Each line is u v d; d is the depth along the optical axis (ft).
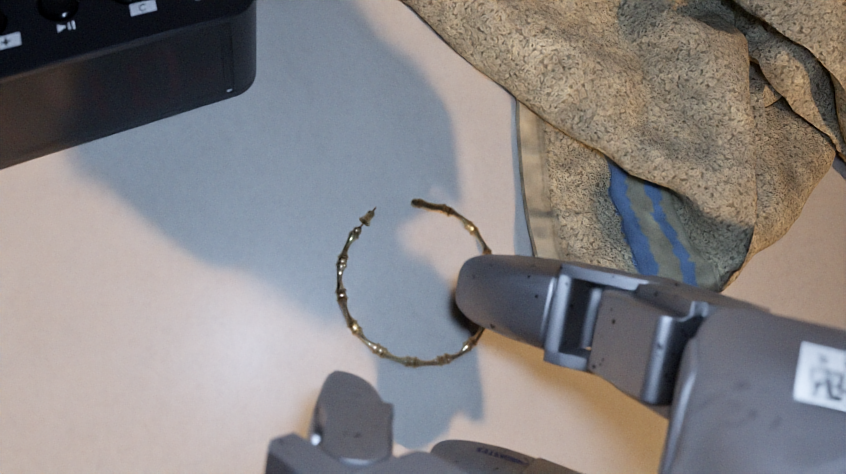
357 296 0.665
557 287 0.502
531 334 0.511
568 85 0.711
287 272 0.649
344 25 0.741
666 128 0.724
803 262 0.870
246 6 0.544
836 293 0.875
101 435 0.561
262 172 0.667
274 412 0.611
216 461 0.585
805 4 0.701
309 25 0.727
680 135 0.718
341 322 0.653
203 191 0.643
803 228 0.886
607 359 0.446
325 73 0.718
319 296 0.653
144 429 0.573
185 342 0.603
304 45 0.718
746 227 0.683
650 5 0.755
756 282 0.835
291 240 0.658
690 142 0.712
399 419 0.647
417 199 0.701
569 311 0.504
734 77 0.703
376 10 0.759
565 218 0.738
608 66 0.720
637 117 0.726
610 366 0.442
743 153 0.694
